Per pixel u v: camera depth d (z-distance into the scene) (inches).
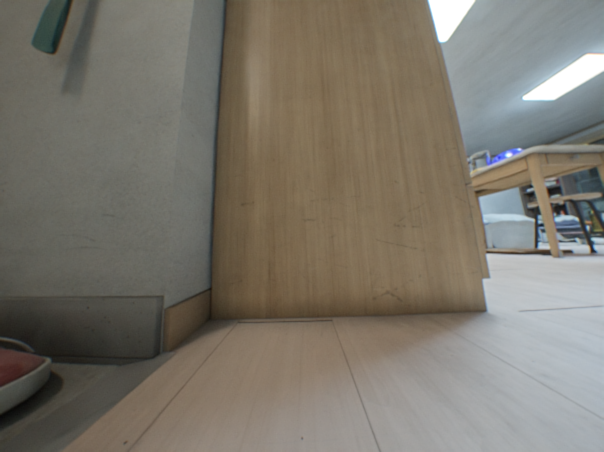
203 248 10.24
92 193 8.07
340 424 3.93
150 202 7.89
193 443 3.59
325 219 10.69
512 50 54.12
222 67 12.69
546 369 5.13
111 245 7.65
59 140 8.61
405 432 3.68
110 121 8.65
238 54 12.83
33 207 8.08
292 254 10.43
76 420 4.00
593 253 33.02
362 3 13.23
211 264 11.05
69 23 9.92
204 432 3.82
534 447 3.18
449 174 10.87
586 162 31.21
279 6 13.45
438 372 5.36
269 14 13.35
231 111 12.07
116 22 9.74
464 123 90.83
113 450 3.42
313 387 5.03
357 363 5.98
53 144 8.58
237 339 7.82
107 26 9.72
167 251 7.52
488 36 50.26
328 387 5.01
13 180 8.36
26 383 4.54
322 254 10.38
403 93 11.86
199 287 9.68
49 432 3.76
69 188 8.16
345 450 3.40
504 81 65.68
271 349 6.99
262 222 10.79
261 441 3.62
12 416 4.31
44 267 7.60
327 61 12.46
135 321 6.77
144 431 3.83
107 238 7.70
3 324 6.92
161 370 5.88
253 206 10.97
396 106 11.72
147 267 7.44
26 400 4.85
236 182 11.25
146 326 6.73
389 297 9.89
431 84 11.90
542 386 4.54
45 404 4.75
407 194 10.76
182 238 8.47
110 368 6.38
